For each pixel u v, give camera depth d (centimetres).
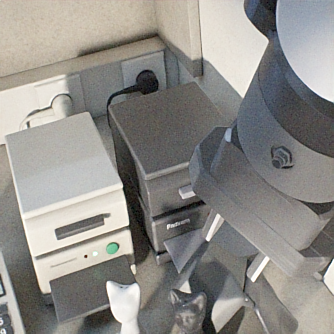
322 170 35.0
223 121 82.8
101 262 77.7
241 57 85.4
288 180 36.4
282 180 36.6
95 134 83.6
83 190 73.9
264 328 65.2
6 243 89.1
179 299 62.3
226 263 67.9
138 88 111.4
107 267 76.7
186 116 84.8
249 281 67.8
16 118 109.2
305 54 28.6
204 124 82.7
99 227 75.5
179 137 80.8
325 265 42.9
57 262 75.4
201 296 61.2
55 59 112.7
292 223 40.9
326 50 27.7
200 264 66.8
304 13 27.5
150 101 89.2
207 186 44.1
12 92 106.8
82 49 113.6
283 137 34.7
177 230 79.7
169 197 77.2
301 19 27.8
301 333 71.0
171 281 79.6
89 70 109.9
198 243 78.4
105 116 114.7
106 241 76.6
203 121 83.3
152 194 76.0
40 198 73.5
